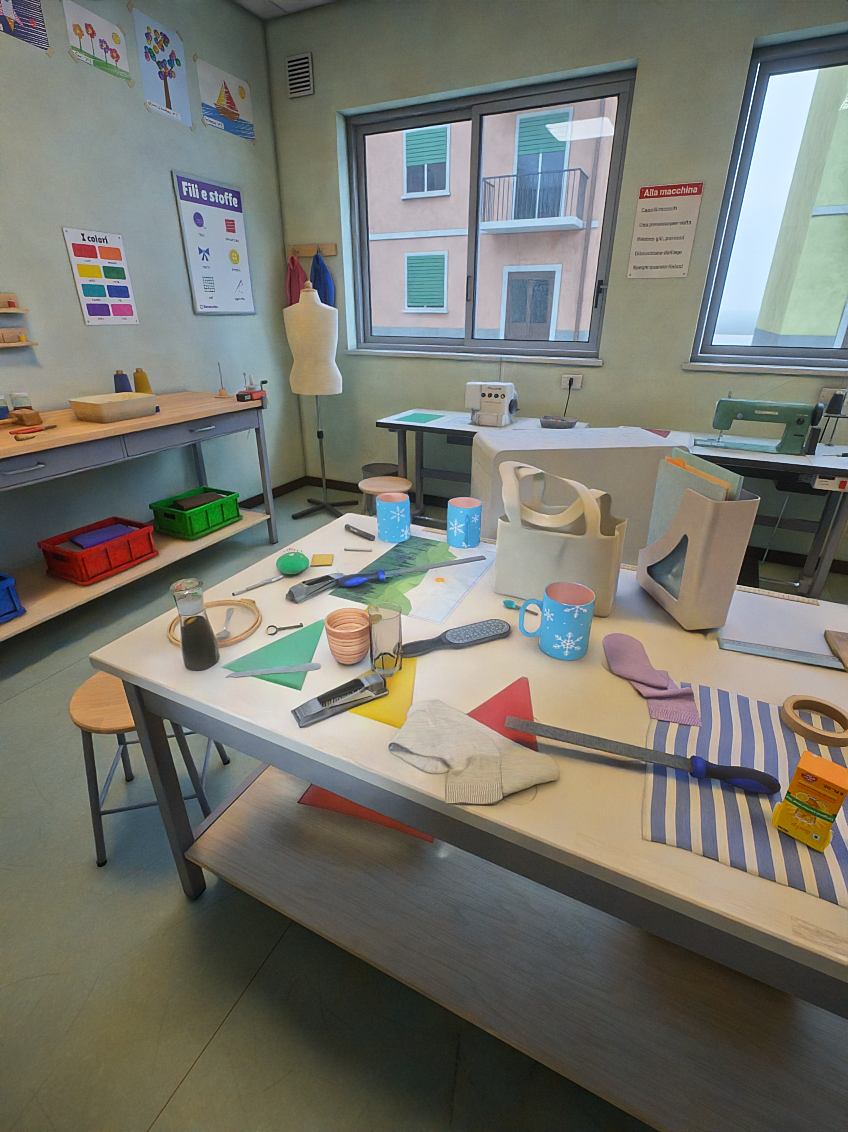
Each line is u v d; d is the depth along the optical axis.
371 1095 1.006
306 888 1.185
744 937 0.586
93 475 2.877
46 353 2.558
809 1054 0.924
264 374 3.870
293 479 4.387
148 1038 1.082
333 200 3.530
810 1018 0.971
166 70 2.815
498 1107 0.992
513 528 1.155
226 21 3.073
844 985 0.597
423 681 0.953
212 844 1.281
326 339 3.359
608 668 0.991
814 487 2.377
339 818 1.349
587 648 1.033
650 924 0.692
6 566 2.577
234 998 1.146
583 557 1.109
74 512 2.822
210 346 3.400
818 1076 0.897
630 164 2.770
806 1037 0.946
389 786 0.763
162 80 2.806
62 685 2.099
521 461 2.053
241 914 1.306
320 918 1.126
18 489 2.560
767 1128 0.840
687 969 1.043
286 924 1.286
